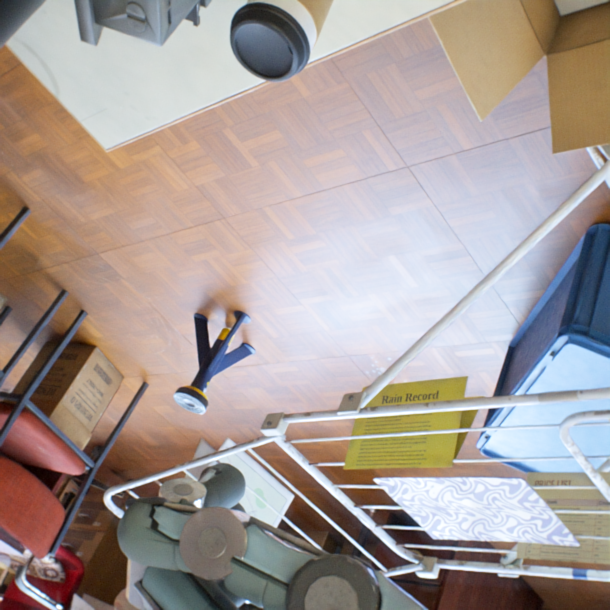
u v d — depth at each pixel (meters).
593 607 3.421
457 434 1.246
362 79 1.760
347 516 3.698
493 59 1.188
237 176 2.169
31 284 3.132
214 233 2.409
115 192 2.444
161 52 0.837
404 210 2.022
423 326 2.363
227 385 3.148
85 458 3.171
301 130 1.948
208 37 0.797
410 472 3.114
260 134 2.012
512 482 1.205
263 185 2.156
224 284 2.602
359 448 1.365
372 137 1.878
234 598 0.301
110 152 2.303
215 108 2.003
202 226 2.405
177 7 0.693
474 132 1.753
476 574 3.228
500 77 1.204
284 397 3.041
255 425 3.330
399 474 3.164
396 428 1.333
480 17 1.155
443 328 1.235
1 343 3.709
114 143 0.983
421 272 2.180
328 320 2.530
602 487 1.089
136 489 4.601
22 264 3.034
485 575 3.271
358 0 0.700
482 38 1.167
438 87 1.699
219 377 3.122
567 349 1.672
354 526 3.759
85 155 2.359
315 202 2.128
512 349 2.246
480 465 2.862
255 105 1.943
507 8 1.177
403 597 0.210
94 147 2.313
